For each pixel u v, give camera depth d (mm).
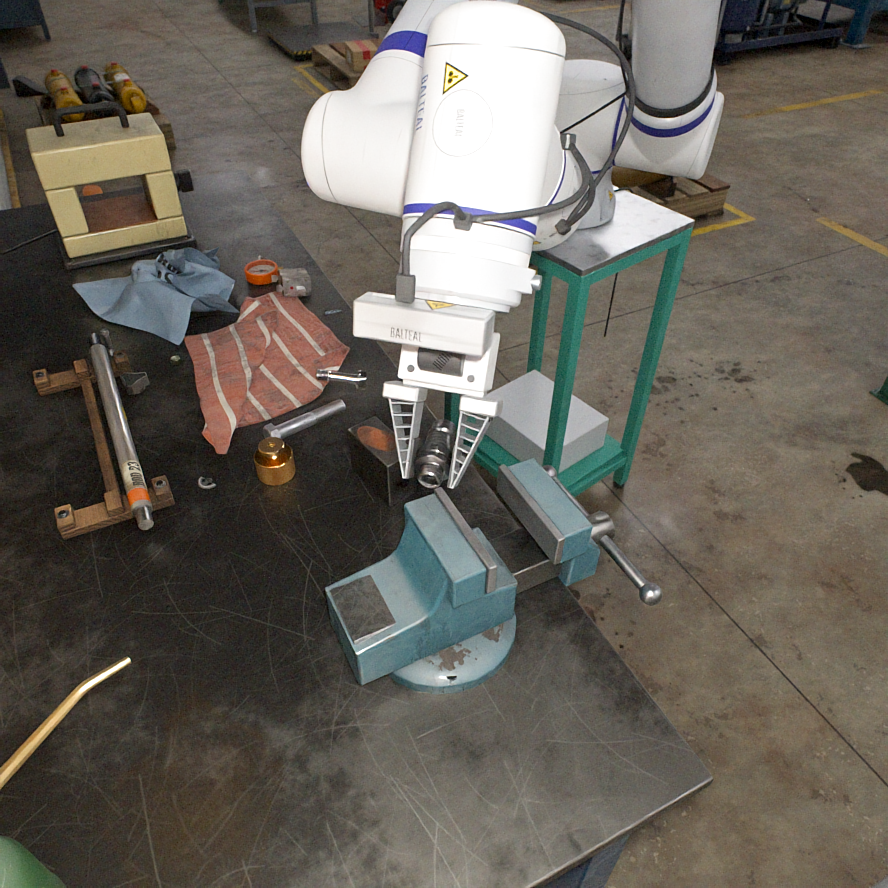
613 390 2467
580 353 2624
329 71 5046
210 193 1460
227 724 642
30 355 1045
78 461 885
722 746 1557
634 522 2027
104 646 698
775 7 5500
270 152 3992
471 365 536
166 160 1204
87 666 682
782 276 3058
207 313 1134
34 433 922
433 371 540
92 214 1265
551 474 795
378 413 960
